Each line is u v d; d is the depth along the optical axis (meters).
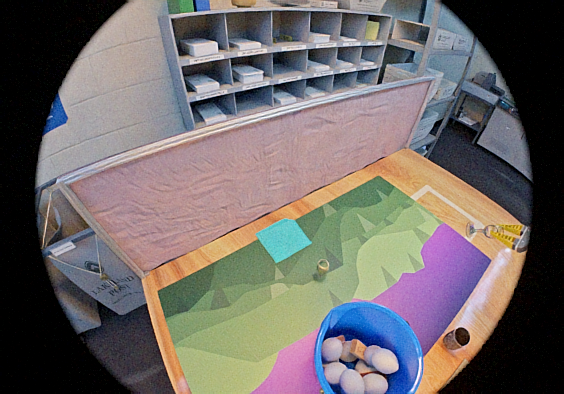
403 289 0.847
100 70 0.879
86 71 0.839
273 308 0.797
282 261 0.937
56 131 0.893
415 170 1.423
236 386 0.614
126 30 0.841
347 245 0.999
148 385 1.097
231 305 0.801
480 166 2.778
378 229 1.066
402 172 1.403
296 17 1.067
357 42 1.225
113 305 1.112
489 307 0.764
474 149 3.104
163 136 1.262
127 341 1.274
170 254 0.913
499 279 0.851
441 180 1.355
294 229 1.051
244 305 0.803
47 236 0.995
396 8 1.581
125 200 0.654
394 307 0.796
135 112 1.093
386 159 1.505
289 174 1.041
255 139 0.807
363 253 0.970
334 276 0.891
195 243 0.950
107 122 1.037
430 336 0.712
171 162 0.671
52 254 0.742
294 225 1.070
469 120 3.275
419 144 2.038
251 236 1.030
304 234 1.036
